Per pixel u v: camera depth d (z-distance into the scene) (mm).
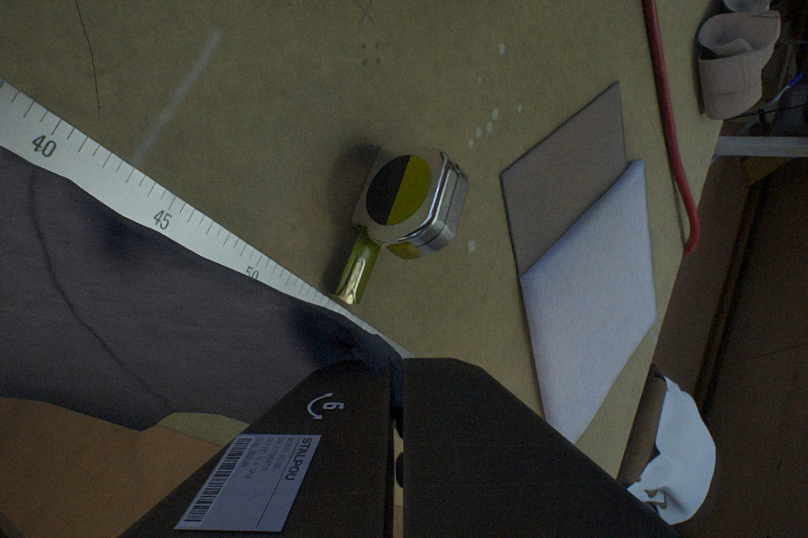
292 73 297
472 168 416
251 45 278
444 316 414
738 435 3509
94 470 1093
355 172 336
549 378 514
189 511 83
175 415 273
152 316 147
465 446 97
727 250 4084
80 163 229
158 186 253
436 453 96
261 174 291
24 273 148
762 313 3783
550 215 499
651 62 622
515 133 451
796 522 2764
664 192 698
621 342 623
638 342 658
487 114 421
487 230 440
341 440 100
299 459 94
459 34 388
